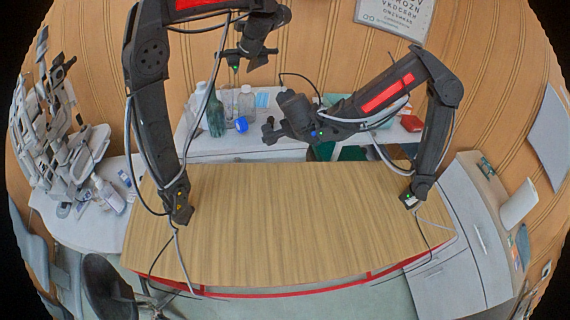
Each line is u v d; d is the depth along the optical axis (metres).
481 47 0.512
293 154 0.651
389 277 1.027
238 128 0.620
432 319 0.597
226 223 0.418
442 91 0.240
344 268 0.367
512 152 0.467
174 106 0.844
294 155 0.656
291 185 0.512
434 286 0.684
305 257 0.382
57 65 0.201
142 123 0.219
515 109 0.403
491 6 0.255
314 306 0.902
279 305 0.895
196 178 0.493
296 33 0.721
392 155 1.544
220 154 0.589
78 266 0.585
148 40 0.148
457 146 0.899
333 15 0.672
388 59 0.870
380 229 0.438
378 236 0.424
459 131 0.868
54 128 0.278
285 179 0.524
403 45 0.804
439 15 0.624
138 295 0.345
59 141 0.313
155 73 0.184
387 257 0.384
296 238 0.412
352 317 0.844
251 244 0.391
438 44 0.785
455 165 0.657
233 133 0.618
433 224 0.442
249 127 0.646
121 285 0.285
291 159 0.667
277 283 0.337
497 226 0.384
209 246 0.373
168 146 0.279
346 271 0.362
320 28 0.715
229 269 0.345
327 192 0.507
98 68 0.506
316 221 0.446
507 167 0.507
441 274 0.660
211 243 0.378
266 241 0.400
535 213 0.254
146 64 0.165
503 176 0.537
